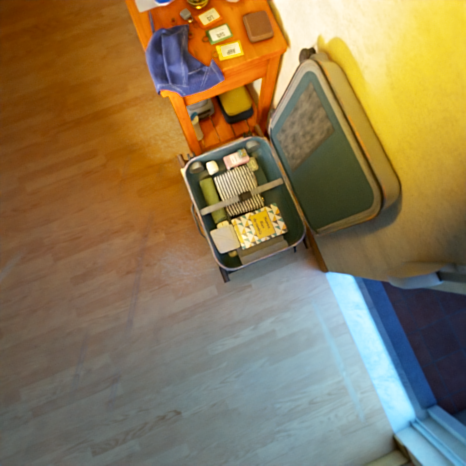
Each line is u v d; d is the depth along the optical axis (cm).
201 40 91.0
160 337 150.2
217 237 101.5
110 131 169.0
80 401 145.1
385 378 147.1
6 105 171.6
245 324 151.3
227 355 148.8
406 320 151.7
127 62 176.5
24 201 162.0
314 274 155.6
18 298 153.3
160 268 156.0
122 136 168.5
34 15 181.8
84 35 179.5
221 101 145.8
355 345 149.7
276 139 97.8
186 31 90.0
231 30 91.6
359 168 64.6
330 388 146.3
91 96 172.7
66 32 179.9
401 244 74.2
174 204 161.9
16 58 176.8
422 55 47.4
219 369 147.6
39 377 146.9
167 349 149.2
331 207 80.3
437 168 53.3
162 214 160.9
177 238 158.7
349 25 61.8
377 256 89.5
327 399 145.4
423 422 142.4
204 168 108.4
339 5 62.5
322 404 145.0
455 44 41.5
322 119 70.9
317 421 143.7
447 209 54.7
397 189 63.5
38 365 147.8
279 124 92.4
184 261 156.6
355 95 67.6
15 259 156.7
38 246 157.9
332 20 66.8
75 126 169.5
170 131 169.1
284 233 106.4
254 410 144.5
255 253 96.7
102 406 144.7
